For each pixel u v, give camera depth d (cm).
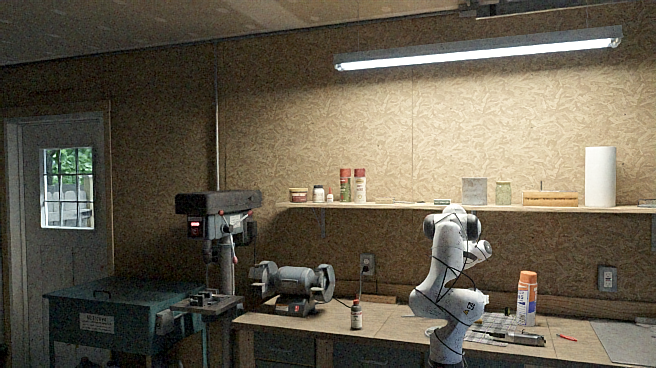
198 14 258.2
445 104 259.4
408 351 208.9
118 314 270.8
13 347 382.8
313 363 225.0
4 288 383.2
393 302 263.0
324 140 284.5
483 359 198.0
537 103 243.5
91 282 319.2
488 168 252.9
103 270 347.0
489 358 193.7
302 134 289.3
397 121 268.8
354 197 263.7
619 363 179.4
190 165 318.3
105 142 341.4
